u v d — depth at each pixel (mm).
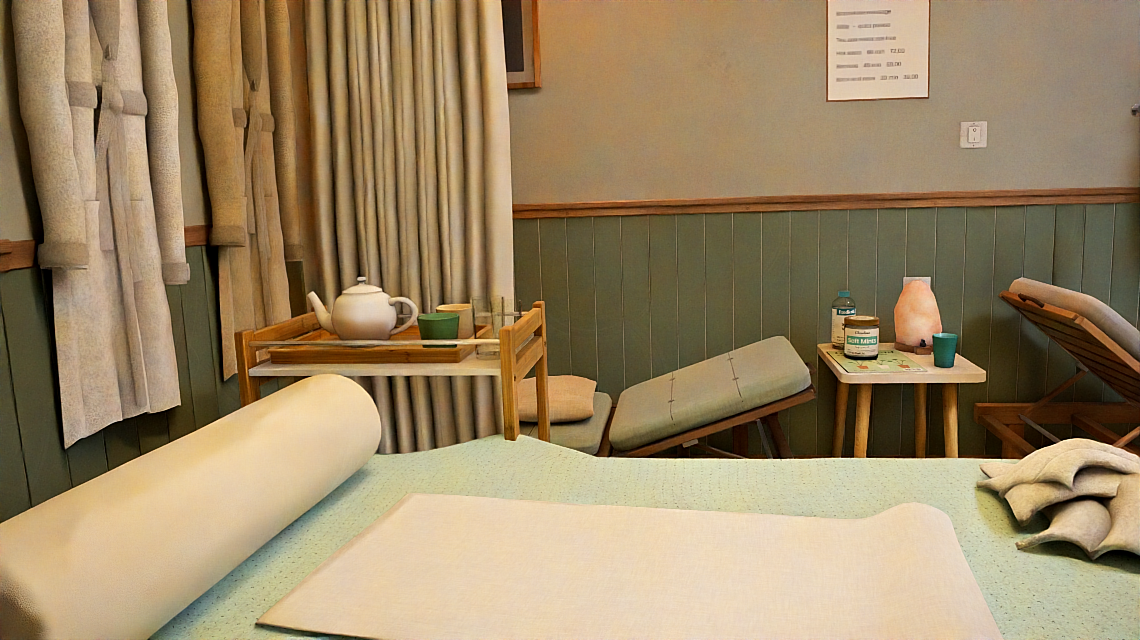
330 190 1957
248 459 829
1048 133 2432
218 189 1689
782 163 2554
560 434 2185
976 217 2496
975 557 812
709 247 2622
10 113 1204
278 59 1907
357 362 1330
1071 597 723
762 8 2488
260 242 1848
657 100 2575
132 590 630
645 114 2587
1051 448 899
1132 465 834
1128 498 805
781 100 2524
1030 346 2534
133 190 1418
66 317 1274
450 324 1338
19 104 1198
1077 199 2437
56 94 1191
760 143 2553
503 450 1227
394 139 1910
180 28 1636
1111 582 745
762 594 745
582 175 2644
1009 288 2395
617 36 2560
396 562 836
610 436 2171
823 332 2615
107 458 1406
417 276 1950
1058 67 2399
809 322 2616
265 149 1877
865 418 2215
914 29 2431
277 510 848
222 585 812
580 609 731
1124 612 691
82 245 1239
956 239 2514
